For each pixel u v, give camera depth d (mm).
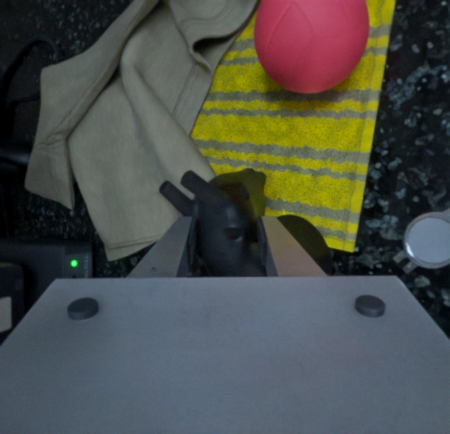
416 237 216
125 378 63
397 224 228
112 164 349
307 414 56
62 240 421
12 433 53
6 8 507
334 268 251
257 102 279
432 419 55
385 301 83
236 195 205
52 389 61
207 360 66
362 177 236
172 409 57
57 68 387
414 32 221
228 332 74
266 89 275
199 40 301
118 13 374
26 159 477
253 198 222
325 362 66
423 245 214
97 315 79
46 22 451
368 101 233
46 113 396
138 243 352
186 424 55
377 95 230
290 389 60
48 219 457
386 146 231
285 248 160
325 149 250
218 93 300
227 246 196
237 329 74
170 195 197
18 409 57
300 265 144
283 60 203
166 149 291
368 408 57
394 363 66
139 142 337
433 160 216
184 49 314
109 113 351
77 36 415
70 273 377
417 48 220
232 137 293
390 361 66
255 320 77
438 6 213
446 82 212
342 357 67
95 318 78
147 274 138
